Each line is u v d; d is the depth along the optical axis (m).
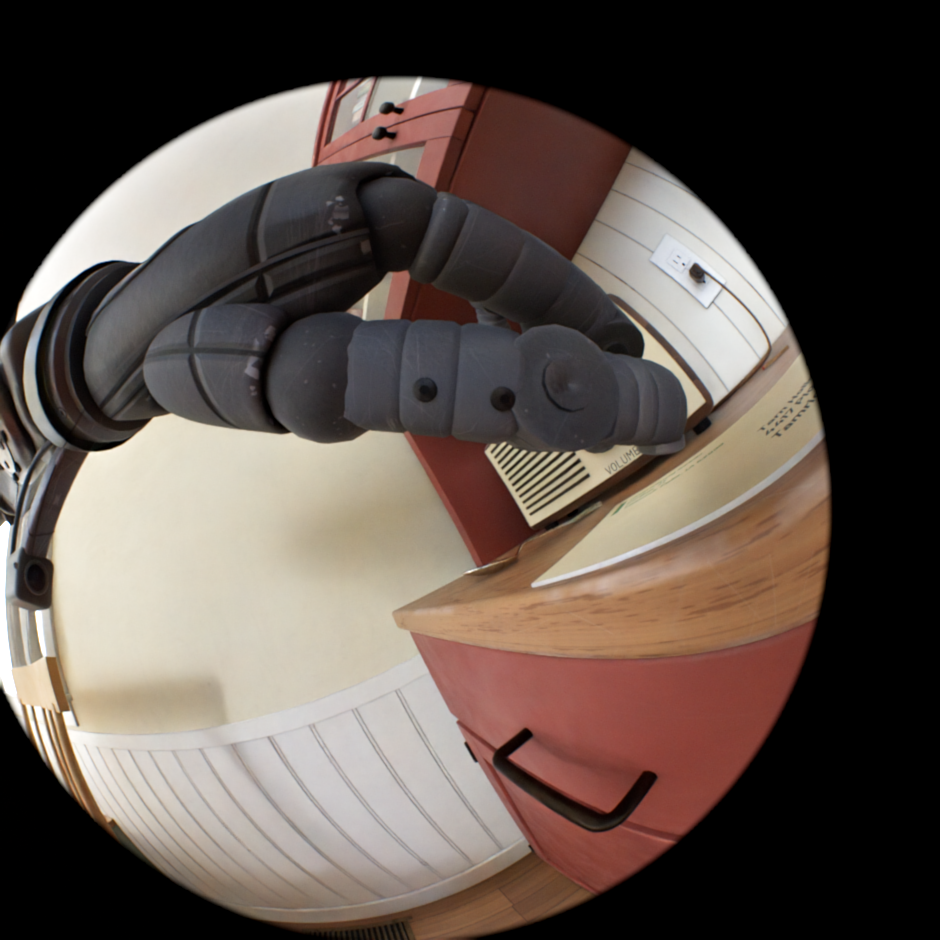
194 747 0.211
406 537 0.471
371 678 0.350
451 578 0.454
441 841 0.199
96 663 0.197
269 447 0.492
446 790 0.271
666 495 0.060
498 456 0.311
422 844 0.193
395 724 0.326
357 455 0.525
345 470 0.504
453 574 0.458
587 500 0.220
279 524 0.431
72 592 0.228
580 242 0.180
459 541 0.489
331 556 0.428
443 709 0.349
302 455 0.499
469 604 0.127
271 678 0.320
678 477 0.064
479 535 0.377
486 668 0.144
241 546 0.399
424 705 0.348
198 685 0.277
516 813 0.170
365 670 0.359
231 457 0.464
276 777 0.235
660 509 0.054
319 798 0.231
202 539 0.385
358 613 0.397
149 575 0.326
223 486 0.435
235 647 0.326
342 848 0.168
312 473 0.487
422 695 0.356
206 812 0.136
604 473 0.188
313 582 0.403
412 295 0.259
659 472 0.114
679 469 0.072
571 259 0.218
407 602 0.421
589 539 0.092
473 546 0.368
